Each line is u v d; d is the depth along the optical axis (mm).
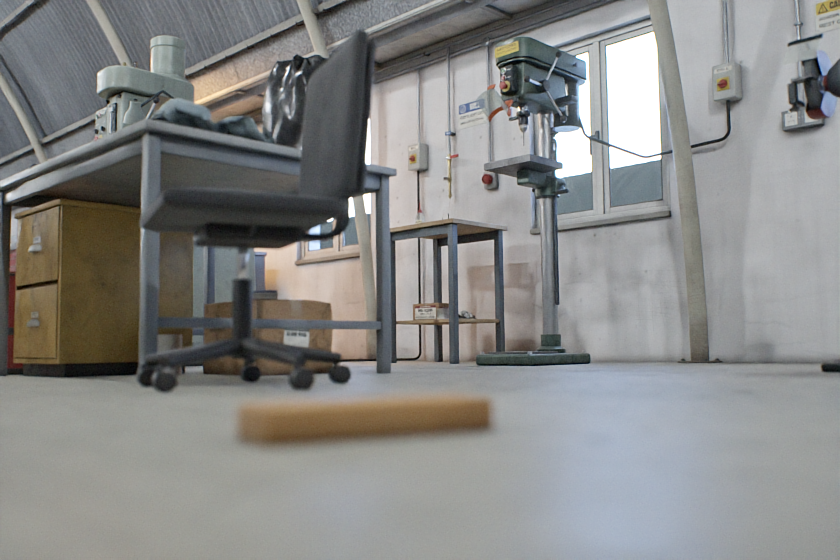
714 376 2366
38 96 8749
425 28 5205
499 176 5193
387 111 5971
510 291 5085
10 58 8693
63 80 8272
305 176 2302
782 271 3922
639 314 4448
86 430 980
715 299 4150
